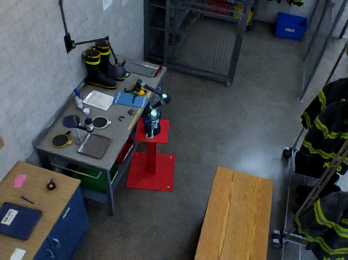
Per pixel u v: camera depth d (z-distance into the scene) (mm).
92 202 3682
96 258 3272
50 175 2779
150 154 3710
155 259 3309
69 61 3238
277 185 4023
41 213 2540
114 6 3868
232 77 5100
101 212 3609
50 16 2758
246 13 4333
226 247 2425
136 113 3404
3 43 2328
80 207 2979
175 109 4784
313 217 2456
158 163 4095
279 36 6342
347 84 3091
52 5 2745
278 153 4368
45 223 2492
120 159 3844
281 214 3758
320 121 3070
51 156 3086
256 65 5664
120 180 3903
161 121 3573
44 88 2955
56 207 2587
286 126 4720
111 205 3434
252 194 2750
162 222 3583
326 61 5905
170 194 3826
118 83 3700
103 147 3068
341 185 4094
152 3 4900
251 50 5962
